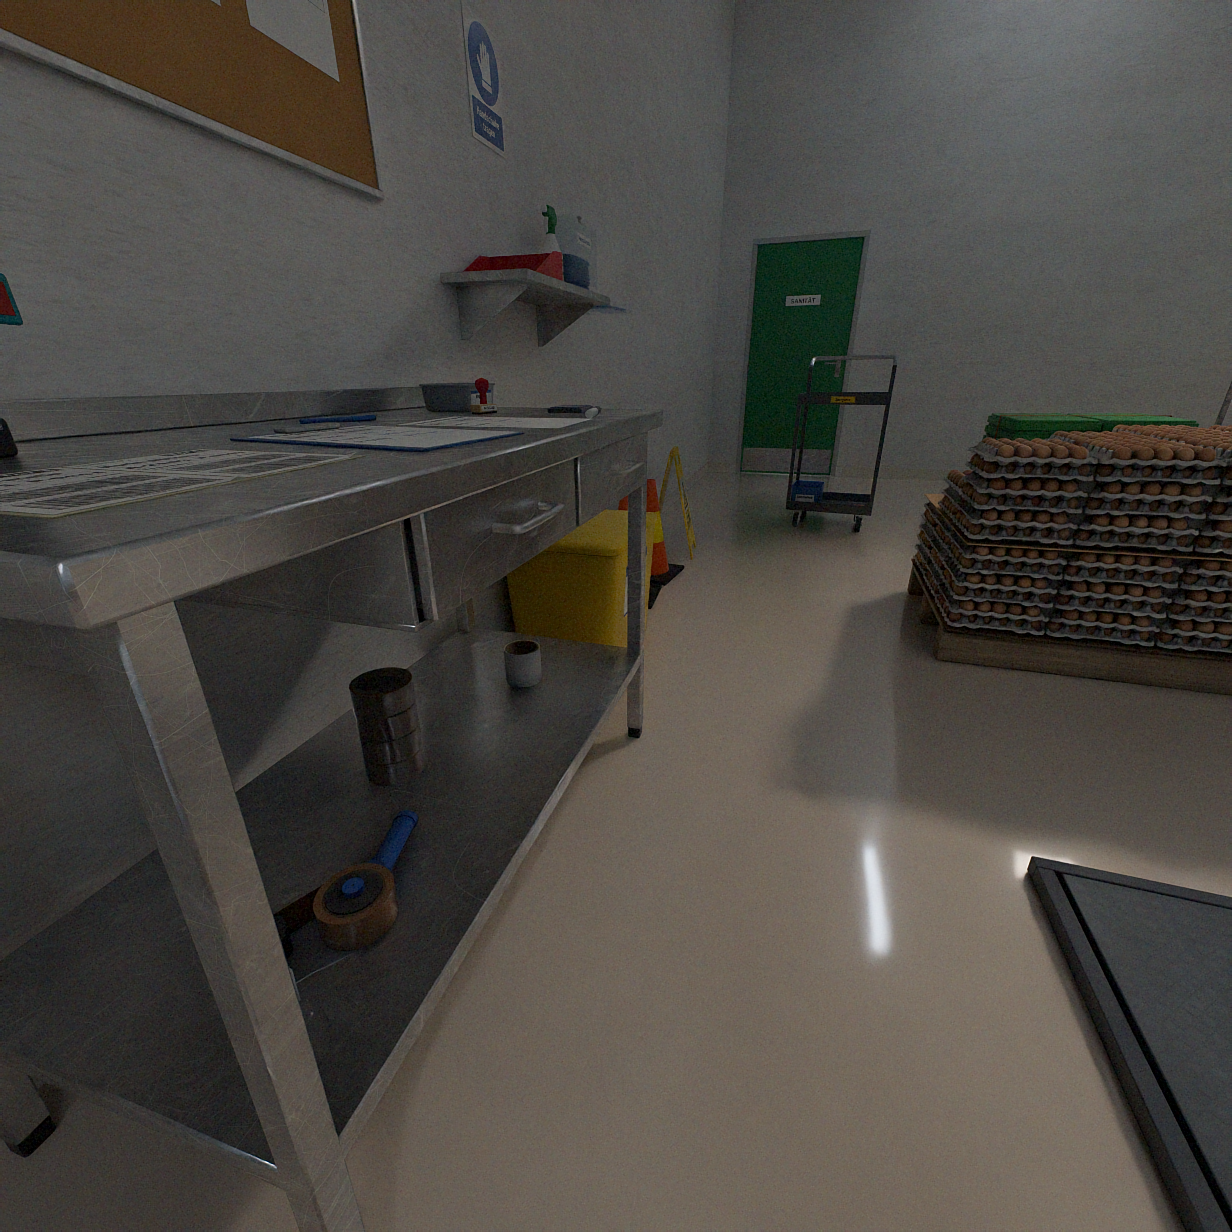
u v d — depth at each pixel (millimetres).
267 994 495
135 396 898
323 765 1183
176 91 936
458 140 1633
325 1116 584
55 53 794
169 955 806
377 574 633
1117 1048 925
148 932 839
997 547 1973
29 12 771
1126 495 1806
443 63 1543
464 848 974
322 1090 575
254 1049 504
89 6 827
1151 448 1803
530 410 1414
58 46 799
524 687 1467
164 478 510
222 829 435
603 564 1869
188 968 788
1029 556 1948
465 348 1767
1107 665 2038
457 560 673
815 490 3967
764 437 6058
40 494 443
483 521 718
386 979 769
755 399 5952
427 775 1150
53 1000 754
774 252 5449
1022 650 2100
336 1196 617
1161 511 1808
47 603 310
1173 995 995
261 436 812
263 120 1075
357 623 668
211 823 426
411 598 632
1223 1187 772
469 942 838
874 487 3749
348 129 1256
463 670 1553
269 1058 507
